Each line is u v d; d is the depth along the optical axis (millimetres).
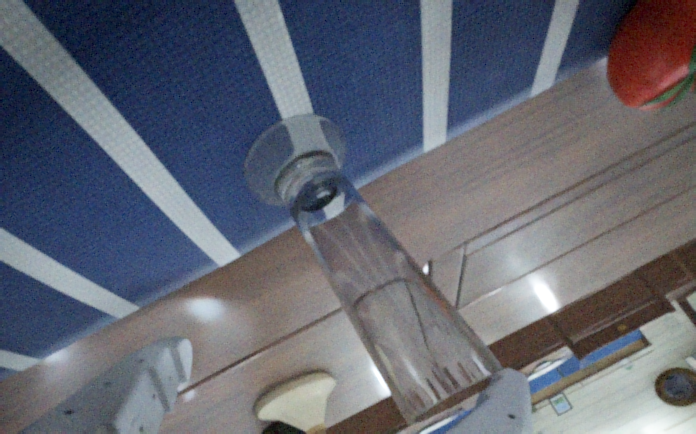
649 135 341
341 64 168
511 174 300
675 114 330
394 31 166
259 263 260
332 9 149
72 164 156
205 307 276
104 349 267
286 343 380
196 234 212
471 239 367
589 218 444
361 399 705
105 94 141
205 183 188
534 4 183
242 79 156
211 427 490
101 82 137
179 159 173
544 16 190
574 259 548
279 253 261
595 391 3893
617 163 363
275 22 144
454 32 178
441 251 357
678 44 193
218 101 159
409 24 166
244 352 358
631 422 3828
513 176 304
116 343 267
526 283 547
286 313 331
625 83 215
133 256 206
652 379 3863
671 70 201
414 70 185
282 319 337
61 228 176
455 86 203
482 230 357
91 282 209
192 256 224
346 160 213
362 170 225
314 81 169
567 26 201
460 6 169
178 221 200
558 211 393
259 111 170
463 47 186
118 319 242
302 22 148
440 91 201
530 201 350
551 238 445
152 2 125
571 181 351
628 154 354
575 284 669
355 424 2513
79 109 141
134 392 89
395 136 214
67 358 258
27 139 142
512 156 281
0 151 142
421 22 167
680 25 189
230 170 188
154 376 97
